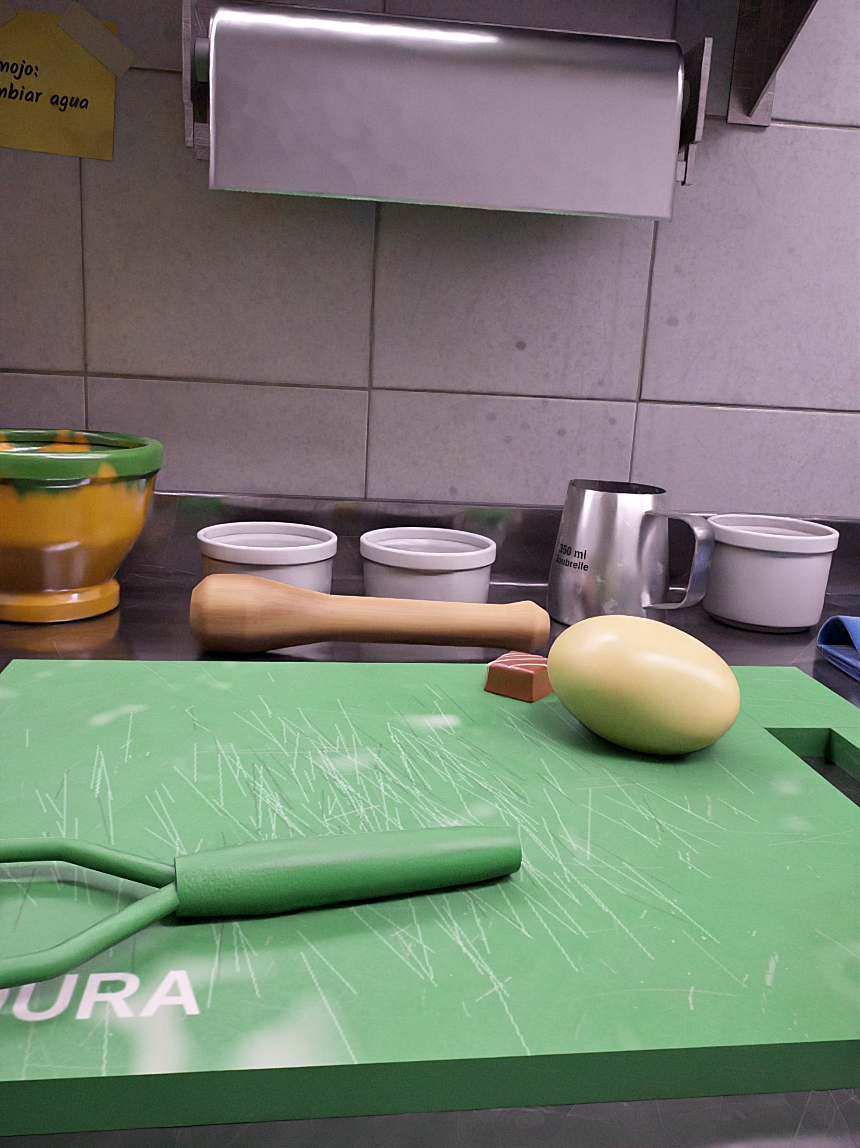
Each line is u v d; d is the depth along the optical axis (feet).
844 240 2.343
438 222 2.242
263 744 1.261
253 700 1.412
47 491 1.739
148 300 2.221
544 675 1.485
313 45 1.885
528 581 2.398
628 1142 0.713
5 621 1.859
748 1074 0.761
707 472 2.445
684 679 1.240
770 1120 0.741
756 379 2.401
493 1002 0.787
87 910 0.881
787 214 2.315
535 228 2.266
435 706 1.428
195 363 2.263
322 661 1.744
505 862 0.948
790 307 2.368
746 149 2.271
